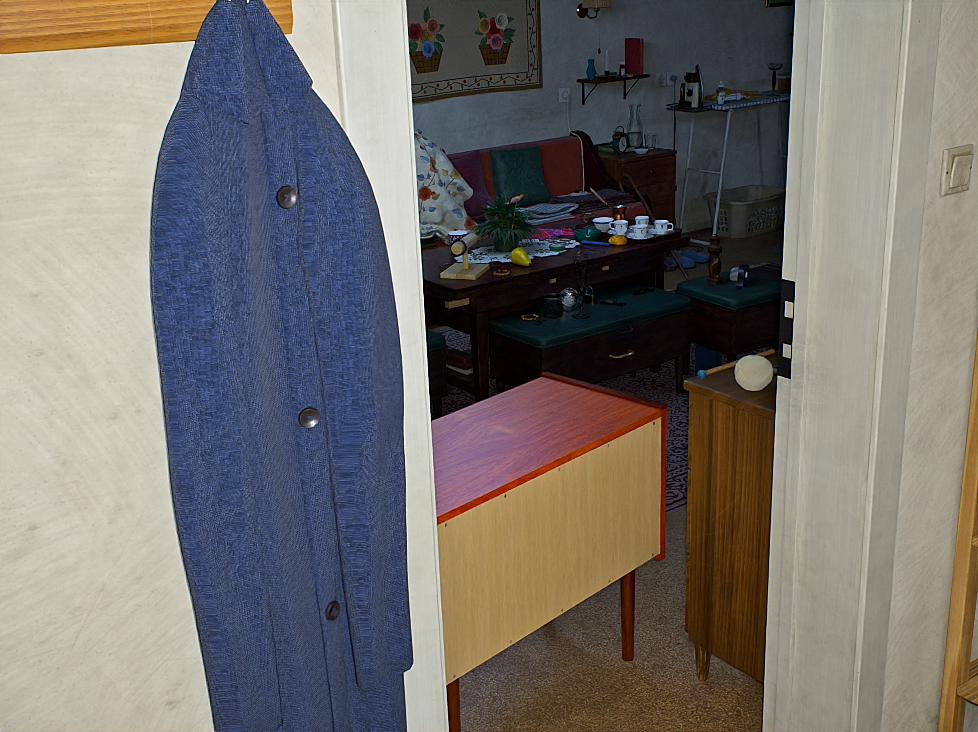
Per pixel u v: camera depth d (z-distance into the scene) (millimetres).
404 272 1395
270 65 1161
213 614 1247
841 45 1941
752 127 7863
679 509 3874
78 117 1141
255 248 1179
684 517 3820
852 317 2046
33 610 1237
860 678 2245
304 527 1321
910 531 2251
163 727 1366
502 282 4431
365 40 1290
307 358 1263
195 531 1214
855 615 2207
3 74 1092
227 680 1278
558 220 6165
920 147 1947
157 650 1336
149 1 1131
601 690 2939
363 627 1376
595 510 2733
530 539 2577
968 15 1959
